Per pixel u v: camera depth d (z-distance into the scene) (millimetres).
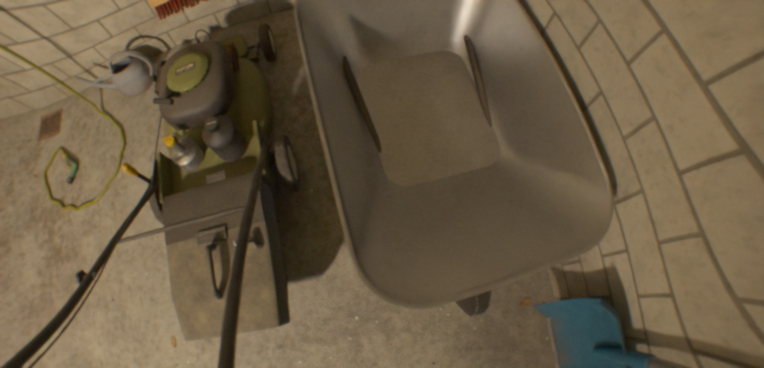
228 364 379
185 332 884
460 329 1154
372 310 1175
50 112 1414
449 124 993
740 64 380
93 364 1083
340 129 808
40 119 1402
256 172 910
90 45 1209
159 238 1237
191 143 1098
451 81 1032
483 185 908
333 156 719
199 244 972
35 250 1210
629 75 586
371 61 1046
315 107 742
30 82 1258
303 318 1167
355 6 931
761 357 443
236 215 1005
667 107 507
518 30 855
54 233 1233
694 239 502
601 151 767
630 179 674
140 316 1150
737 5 372
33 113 1415
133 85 1335
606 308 691
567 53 785
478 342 1140
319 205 1272
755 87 373
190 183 1135
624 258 739
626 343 743
